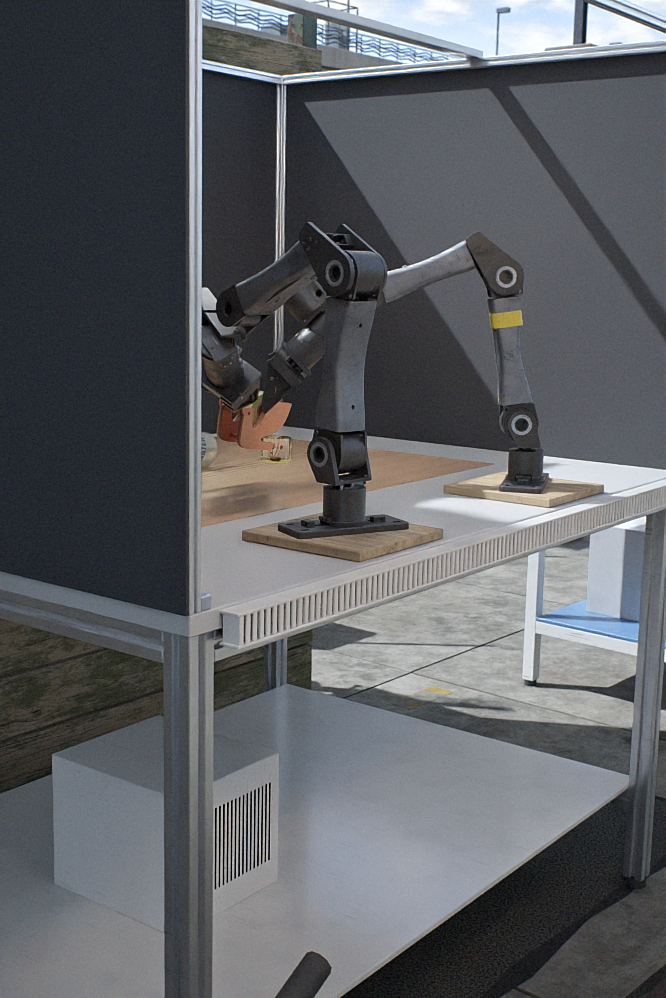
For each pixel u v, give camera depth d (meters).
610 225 2.680
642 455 2.703
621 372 2.708
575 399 2.780
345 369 1.862
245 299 1.972
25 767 3.055
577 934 2.589
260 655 3.659
